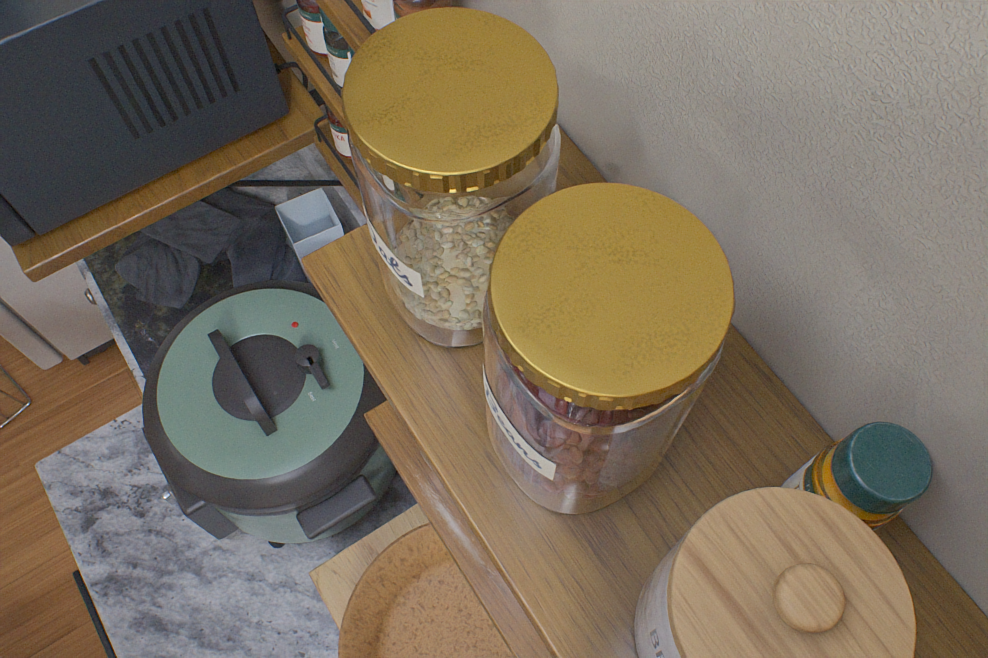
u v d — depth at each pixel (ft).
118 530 4.178
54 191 3.262
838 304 1.401
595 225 1.149
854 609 1.133
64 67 2.879
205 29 3.082
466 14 1.320
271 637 3.955
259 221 4.860
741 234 1.544
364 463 3.578
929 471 1.244
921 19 0.987
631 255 1.128
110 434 4.397
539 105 1.240
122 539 4.159
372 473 3.776
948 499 1.413
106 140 3.215
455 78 1.263
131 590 4.052
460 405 1.650
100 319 7.335
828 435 1.620
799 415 1.637
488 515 1.555
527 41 1.295
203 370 3.503
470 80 1.261
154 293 4.744
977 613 1.475
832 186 1.266
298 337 3.566
